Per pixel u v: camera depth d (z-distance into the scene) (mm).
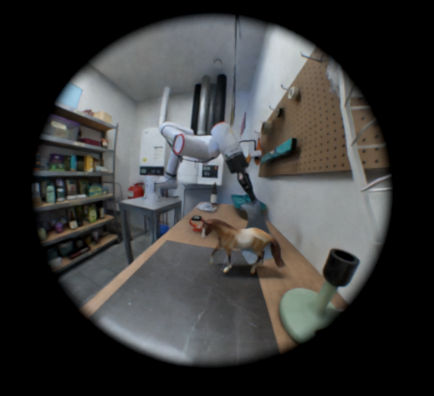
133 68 994
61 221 780
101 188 1140
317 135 268
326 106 217
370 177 138
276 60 501
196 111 1414
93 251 971
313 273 226
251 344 99
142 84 1303
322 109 234
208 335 113
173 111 1626
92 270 817
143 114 1705
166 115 1649
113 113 1325
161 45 755
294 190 422
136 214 1919
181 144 345
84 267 813
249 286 209
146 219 1895
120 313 120
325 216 251
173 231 449
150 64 979
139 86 1336
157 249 317
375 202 126
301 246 331
